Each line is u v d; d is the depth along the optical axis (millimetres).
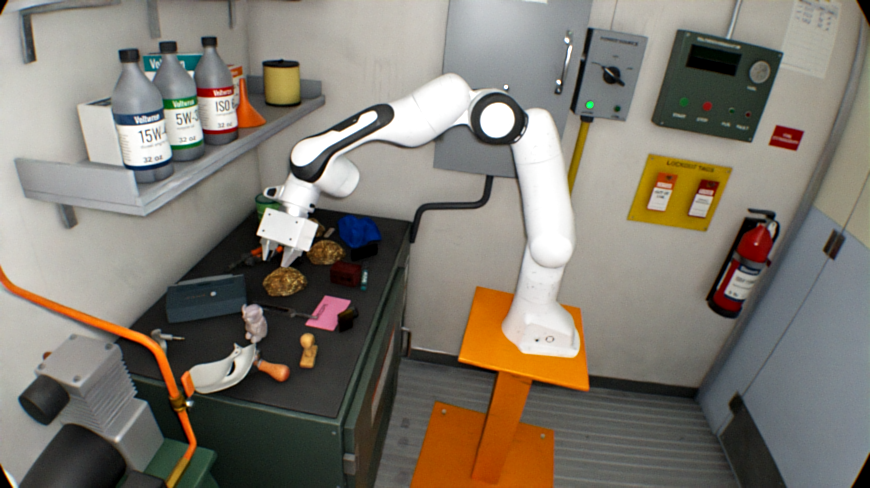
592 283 1700
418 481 1494
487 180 1475
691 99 1249
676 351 1820
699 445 1715
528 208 974
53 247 764
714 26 1194
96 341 653
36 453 725
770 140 1332
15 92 620
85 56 766
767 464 1391
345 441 891
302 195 983
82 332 862
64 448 586
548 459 1614
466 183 1555
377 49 1363
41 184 661
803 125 1289
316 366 949
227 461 972
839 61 1164
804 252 1403
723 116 1258
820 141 1303
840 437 1076
